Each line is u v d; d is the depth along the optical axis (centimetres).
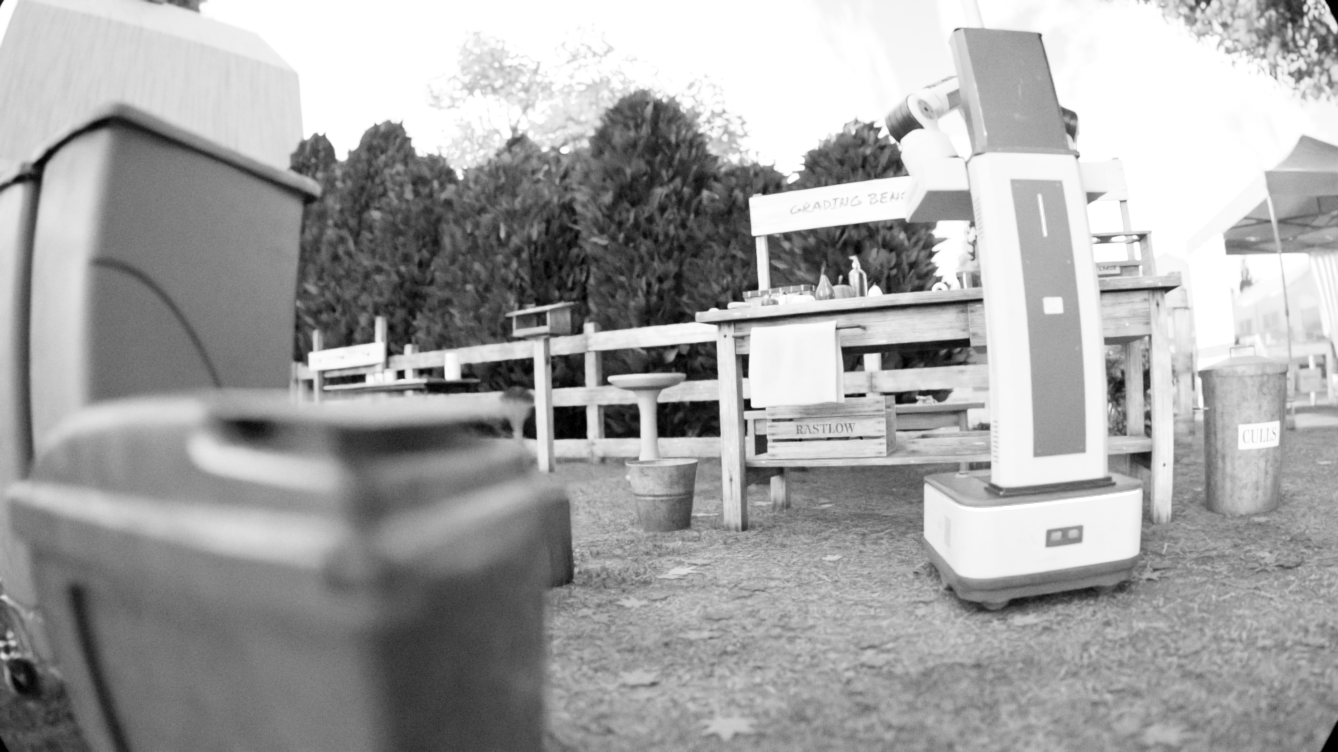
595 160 659.0
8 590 62.1
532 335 503.8
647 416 439.1
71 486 31.3
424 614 27.1
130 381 63.5
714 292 619.9
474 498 38.2
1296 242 533.7
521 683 42.5
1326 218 479.0
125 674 31.8
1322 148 384.6
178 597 28.1
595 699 105.5
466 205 807.9
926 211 165.7
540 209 697.5
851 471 420.9
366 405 33.4
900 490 318.8
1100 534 124.0
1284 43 371.5
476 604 36.1
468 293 731.6
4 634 61.3
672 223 627.5
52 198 57.8
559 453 585.2
